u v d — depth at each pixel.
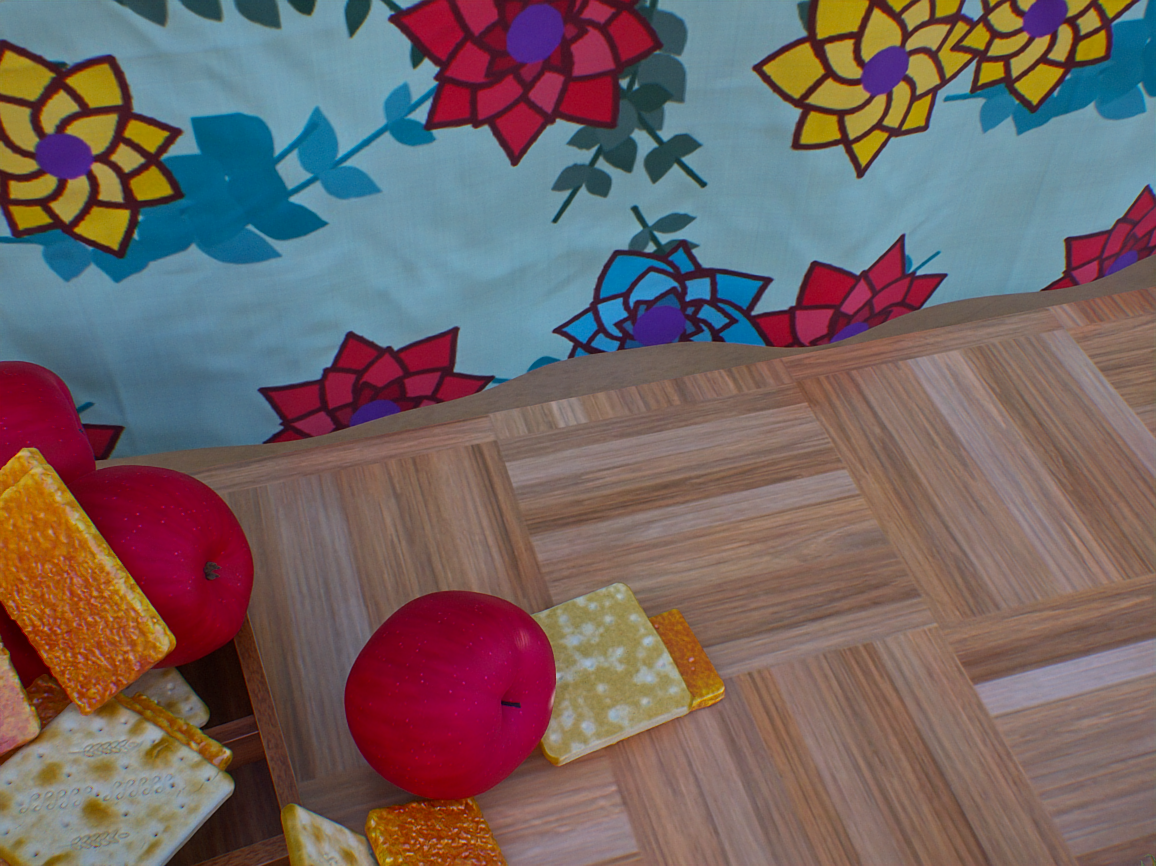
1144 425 0.666
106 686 0.451
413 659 0.468
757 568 0.595
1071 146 0.664
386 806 0.509
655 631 0.550
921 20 0.575
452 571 0.590
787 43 0.570
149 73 0.492
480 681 0.467
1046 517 0.621
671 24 0.558
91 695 0.453
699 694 0.539
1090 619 0.580
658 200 0.626
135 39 0.481
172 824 0.439
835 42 0.569
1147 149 0.685
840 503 0.624
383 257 0.589
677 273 0.663
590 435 0.651
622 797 0.514
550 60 0.557
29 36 0.470
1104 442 0.656
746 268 0.663
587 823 0.506
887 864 0.497
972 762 0.529
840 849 0.501
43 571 0.450
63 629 0.451
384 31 0.514
